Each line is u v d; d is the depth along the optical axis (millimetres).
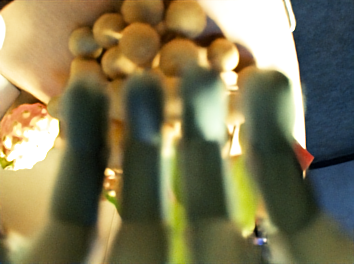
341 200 1718
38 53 141
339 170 1902
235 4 101
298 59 974
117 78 114
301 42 874
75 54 117
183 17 91
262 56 131
